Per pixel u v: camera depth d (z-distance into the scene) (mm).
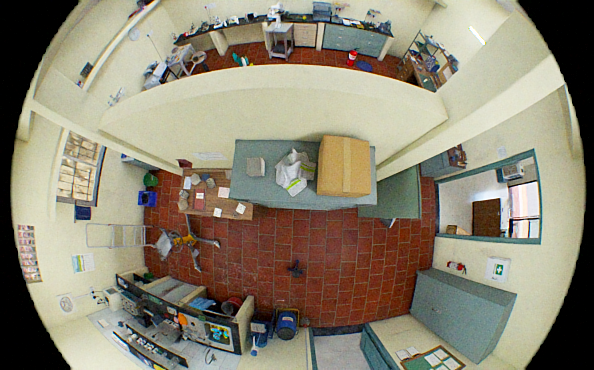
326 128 832
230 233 2514
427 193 2619
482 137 1396
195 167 1698
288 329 1827
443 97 541
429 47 2008
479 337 610
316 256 2473
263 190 946
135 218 2282
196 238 2395
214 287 2374
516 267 649
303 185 946
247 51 3095
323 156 779
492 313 616
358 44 2759
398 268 2428
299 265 2451
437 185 2642
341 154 780
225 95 565
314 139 976
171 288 1951
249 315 2024
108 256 1472
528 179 1702
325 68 554
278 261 2459
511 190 2646
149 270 2363
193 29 2210
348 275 2425
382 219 2469
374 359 1552
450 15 1020
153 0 870
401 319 2149
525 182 1848
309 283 2408
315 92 558
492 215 1912
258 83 541
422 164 2545
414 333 1646
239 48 3125
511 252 799
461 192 2625
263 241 2503
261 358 1451
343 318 2305
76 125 347
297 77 545
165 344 1141
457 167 1850
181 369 856
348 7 2056
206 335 1475
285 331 1828
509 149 923
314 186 950
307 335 2047
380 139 888
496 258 997
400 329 1866
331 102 611
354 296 2367
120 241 1824
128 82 1587
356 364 2105
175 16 1774
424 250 2465
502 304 546
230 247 2484
